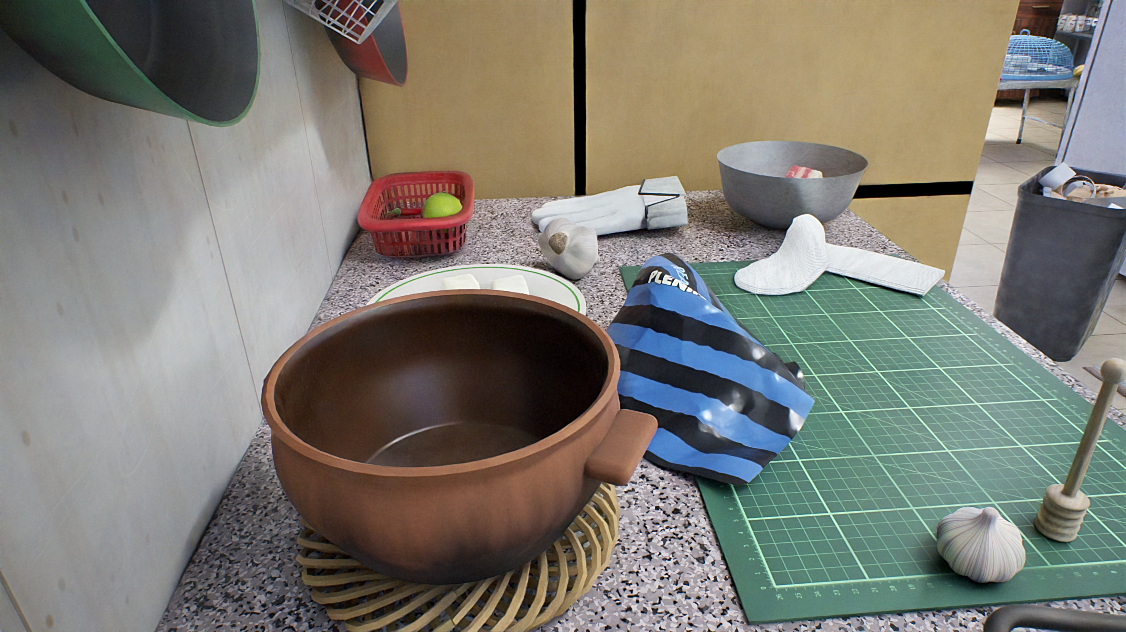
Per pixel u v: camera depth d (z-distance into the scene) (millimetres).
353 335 422
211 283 455
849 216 889
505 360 462
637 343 544
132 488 353
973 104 1008
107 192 344
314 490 314
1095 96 2736
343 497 307
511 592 371
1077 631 259
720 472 442
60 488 298
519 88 952
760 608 363
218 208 472
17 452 274
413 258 792
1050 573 380
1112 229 1956
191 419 419
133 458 355
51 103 305
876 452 473
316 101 725
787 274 709
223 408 464
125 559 343
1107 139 2691
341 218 804
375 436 439
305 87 688
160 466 381
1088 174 2253
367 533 309
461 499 301
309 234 677
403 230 744
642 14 922
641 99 970
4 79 278
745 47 950
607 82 957
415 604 347
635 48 940
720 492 441
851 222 870
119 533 340
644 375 529
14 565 270
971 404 519
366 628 342
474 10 904
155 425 378
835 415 510
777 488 443
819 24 944
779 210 801
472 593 351
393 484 297
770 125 1000
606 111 974
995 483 444
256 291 533
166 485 386
